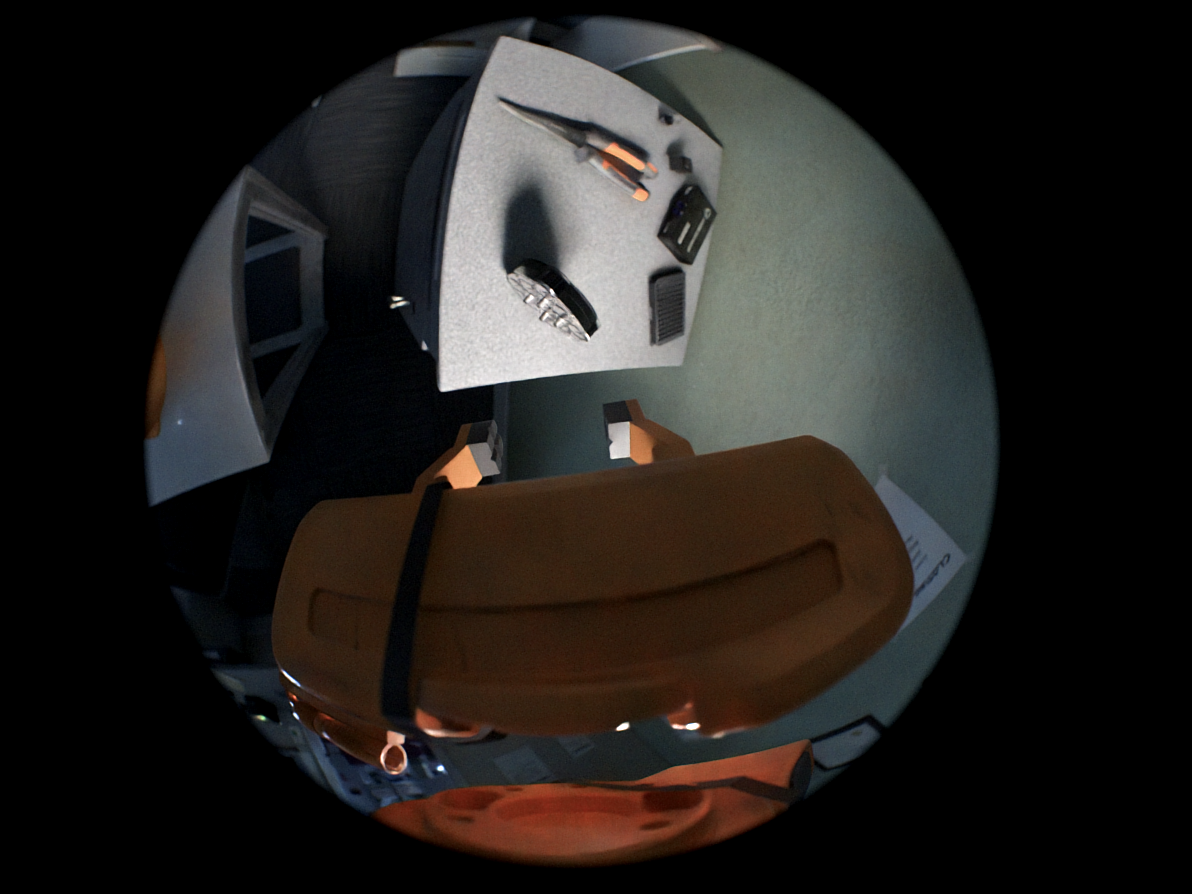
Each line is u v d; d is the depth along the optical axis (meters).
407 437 1.258
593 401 0.859
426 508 0.078
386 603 0.060
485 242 0.270
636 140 0.264
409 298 0.531
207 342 0.129
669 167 0.314
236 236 0.102
